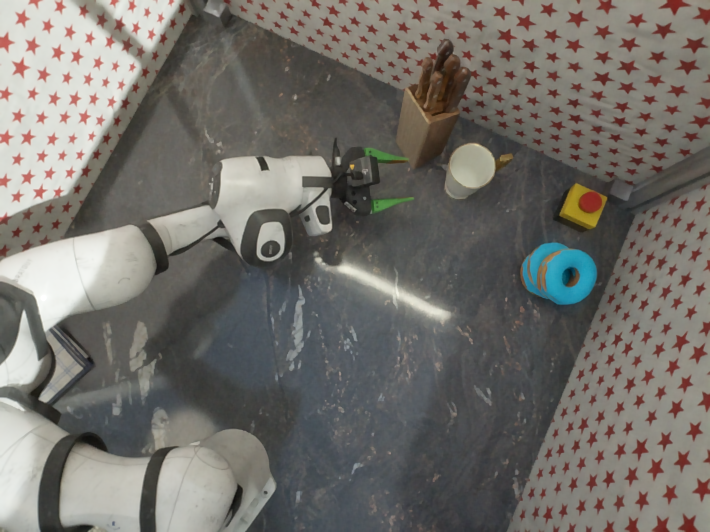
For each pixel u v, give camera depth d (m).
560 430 0.844
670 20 0.555
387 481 0.875
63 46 0.738
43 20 0.686
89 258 0.617
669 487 0.544
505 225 0.943
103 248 0.629
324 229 0.727
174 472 0.517
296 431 0.886
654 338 0.700
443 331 0.914
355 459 0.880
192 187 0.948
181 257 0.929
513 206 0.949
